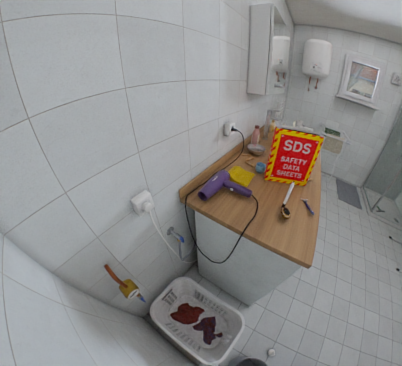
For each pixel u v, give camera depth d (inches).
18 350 2.60
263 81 32.45
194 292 40.37
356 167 77.94
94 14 7.47
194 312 36.87
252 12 23.23
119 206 18.94
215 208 27.15
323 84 69.26
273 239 21.38
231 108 33.40
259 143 50.01
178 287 39.94
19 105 6.67
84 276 16.84
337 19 36.44
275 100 66.28
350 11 26.42
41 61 6.56
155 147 20.48
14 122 6.80
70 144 11.50
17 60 5.09
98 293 19.80
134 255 24.67
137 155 18.56
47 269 12.02
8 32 3.55
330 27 46.69
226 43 22.67
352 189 79.67
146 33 12.10
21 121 7.24
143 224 24.03
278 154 28.83
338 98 67.35
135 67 13.36
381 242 45.95
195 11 14.66
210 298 35.51
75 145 11.94
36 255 10.76
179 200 30.15
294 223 23.36
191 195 30.06
